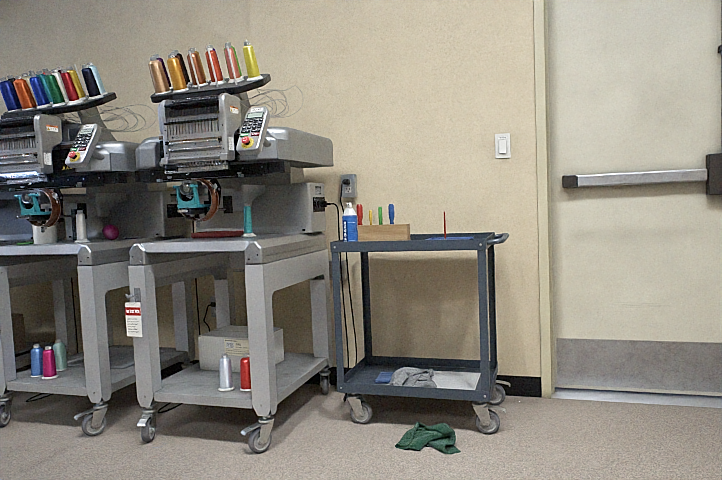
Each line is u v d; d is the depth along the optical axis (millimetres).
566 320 2784
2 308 2612
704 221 2573
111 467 2164
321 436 2372
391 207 2646
